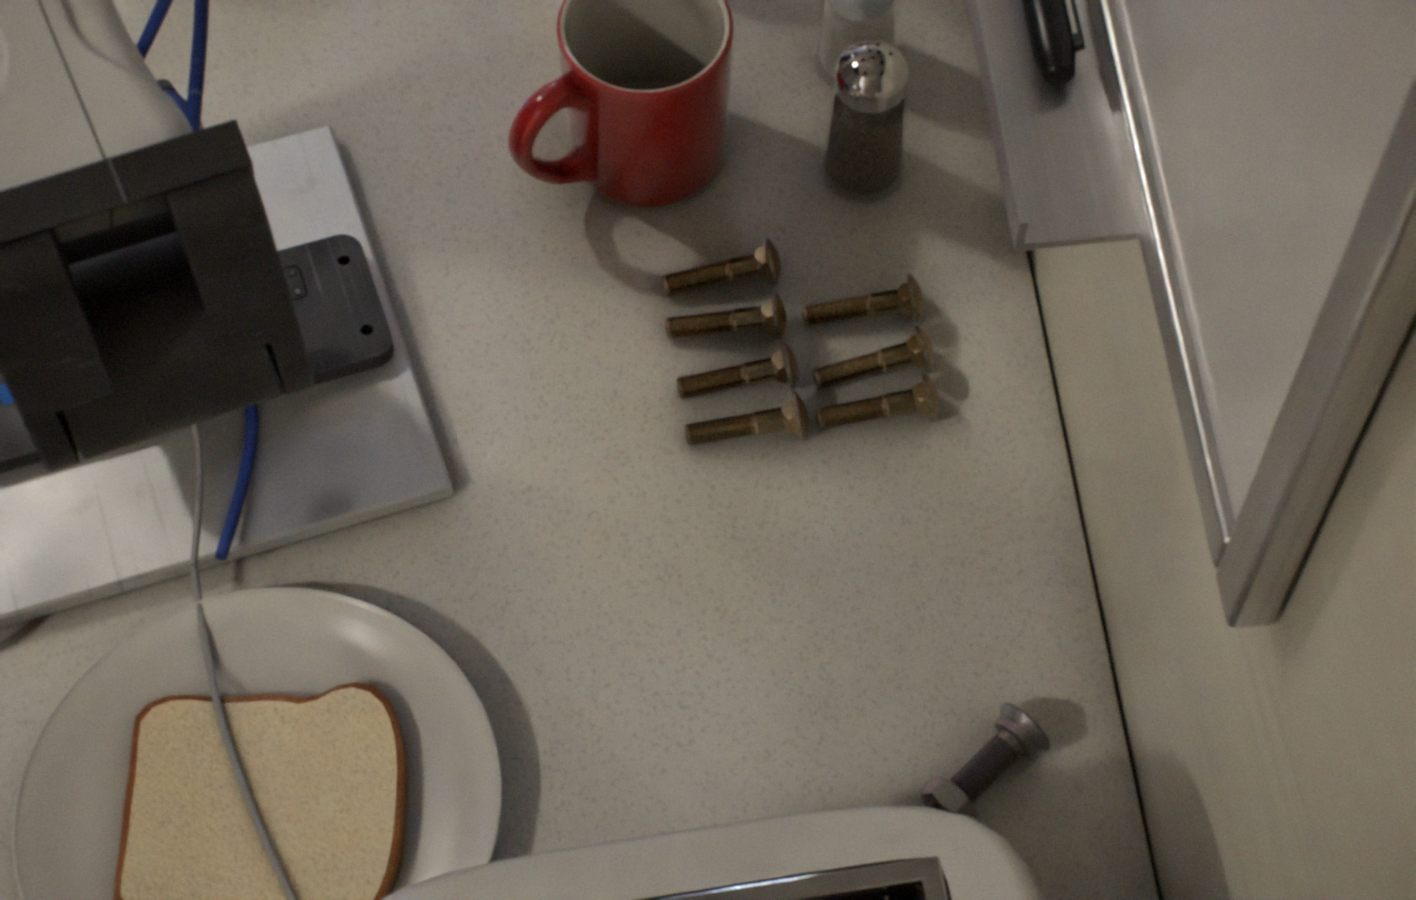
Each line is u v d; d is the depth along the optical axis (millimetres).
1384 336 693
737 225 1245
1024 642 1140
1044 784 1109
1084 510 1171
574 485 1176
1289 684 856
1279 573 821
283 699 1105
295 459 1168
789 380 1185
